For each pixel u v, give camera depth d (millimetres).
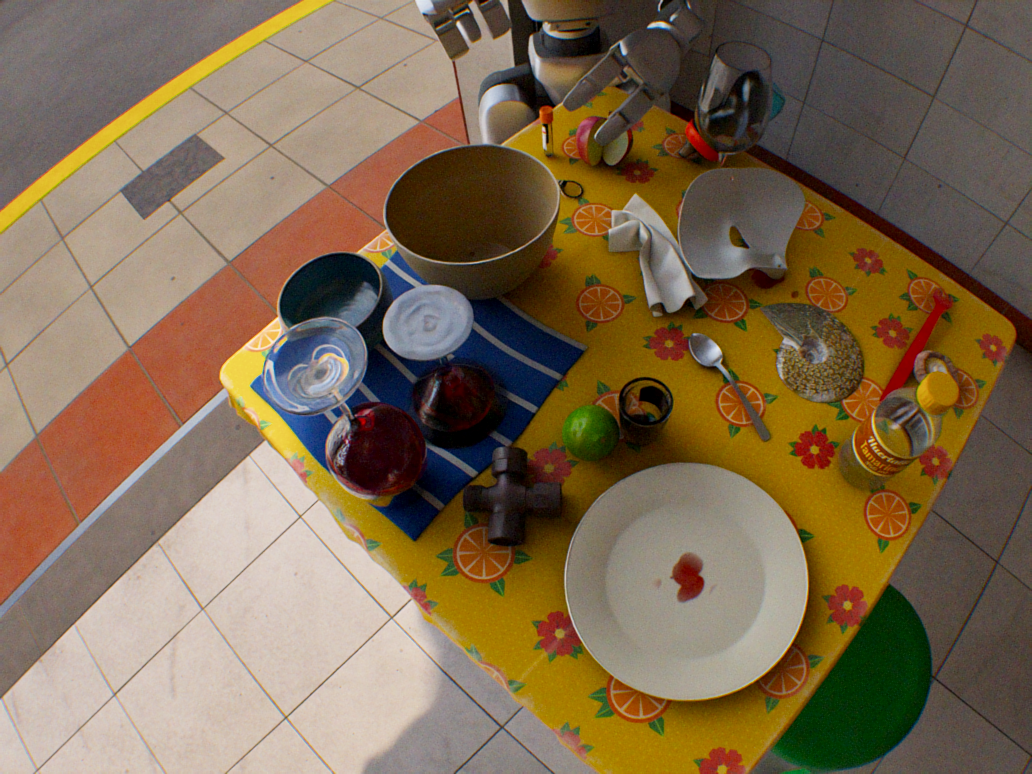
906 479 568
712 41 1555
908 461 490
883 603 782
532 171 666
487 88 977
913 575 1201
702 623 519
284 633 1253
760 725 475
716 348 652
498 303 703
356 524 593
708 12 1489
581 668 514
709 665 497
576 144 777
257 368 689
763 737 469
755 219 709
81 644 1246
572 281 712
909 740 1035
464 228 733
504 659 523
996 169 1192
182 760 1116
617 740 481
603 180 788
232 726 1154
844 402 615
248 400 669
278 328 713
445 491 602
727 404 625
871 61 1255
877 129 1379
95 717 1160
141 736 1142
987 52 1022
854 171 1526
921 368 600
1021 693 1038
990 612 1136
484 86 991
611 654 503
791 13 1317
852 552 540
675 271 679
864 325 657
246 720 1161
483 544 575
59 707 1169
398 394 657
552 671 515
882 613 776
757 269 703
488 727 1140
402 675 1200
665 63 701
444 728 1143
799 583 514
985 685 1062
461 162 683
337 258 676
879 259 700
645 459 604
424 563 570
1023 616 1118
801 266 702
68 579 1328
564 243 740
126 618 1277
